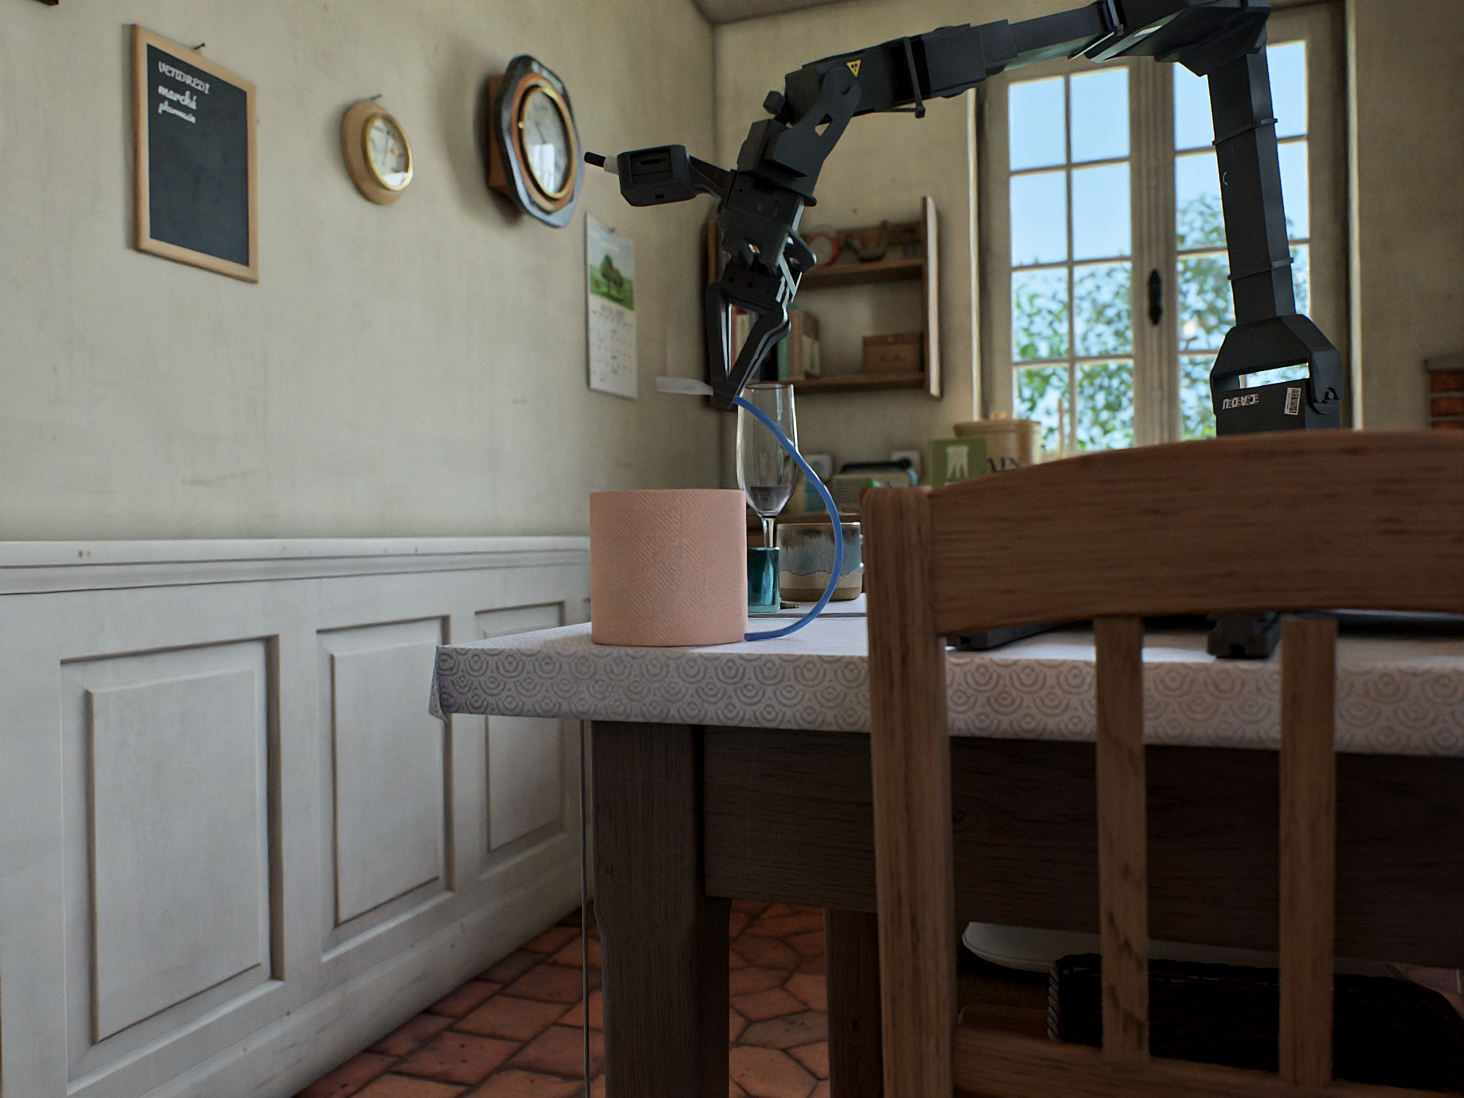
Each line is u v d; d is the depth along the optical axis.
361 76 1.986
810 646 0.718
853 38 3.473
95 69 1.482
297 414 1.824
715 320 0.744
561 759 2.600
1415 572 0.457
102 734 1.454
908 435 3.423
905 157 3.421
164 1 1.589
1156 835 0.645
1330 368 0.841
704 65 3.542
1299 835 0.488
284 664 1.757
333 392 1.906
